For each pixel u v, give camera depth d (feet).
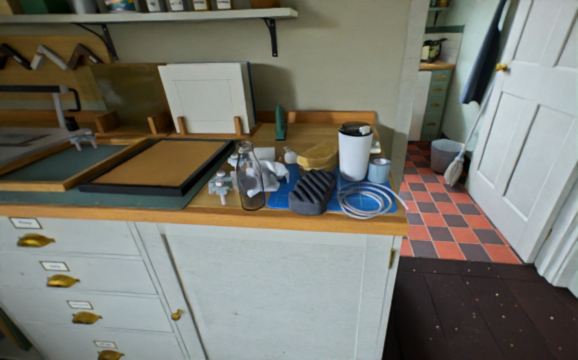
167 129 3.598
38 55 3.603
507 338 3.910
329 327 2.583
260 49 3.476
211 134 3.359
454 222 6.208
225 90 3.121
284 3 3.202
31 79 3.989
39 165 2.739
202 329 2.854
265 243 2.160
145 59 3.712
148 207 2.010
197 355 3.063
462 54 8.792
